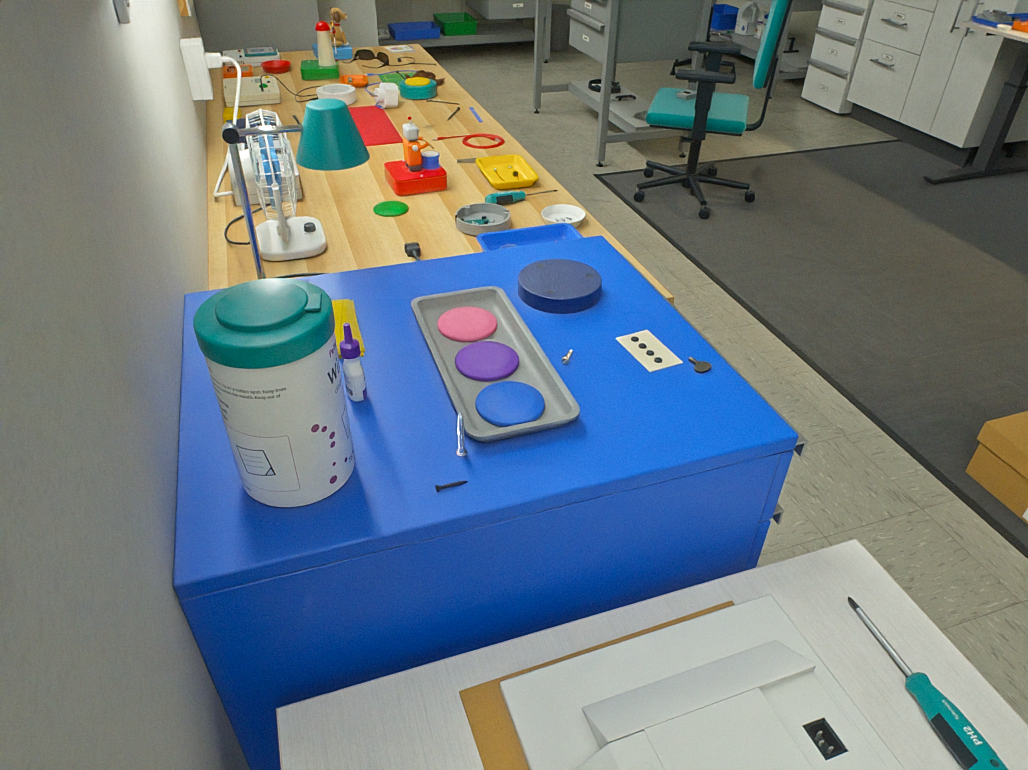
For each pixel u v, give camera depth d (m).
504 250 1.064
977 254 3.081
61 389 0.414
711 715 0.620
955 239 3.195
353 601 0.665
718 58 3.403
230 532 0.628
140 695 0.450
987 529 1.843
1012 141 3.920
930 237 3.207
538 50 4.330
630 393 0.794
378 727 0.656
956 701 0.685
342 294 0.955
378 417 0.755
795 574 0.800
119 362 0.555
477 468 0.697
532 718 0.648
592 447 0.723
